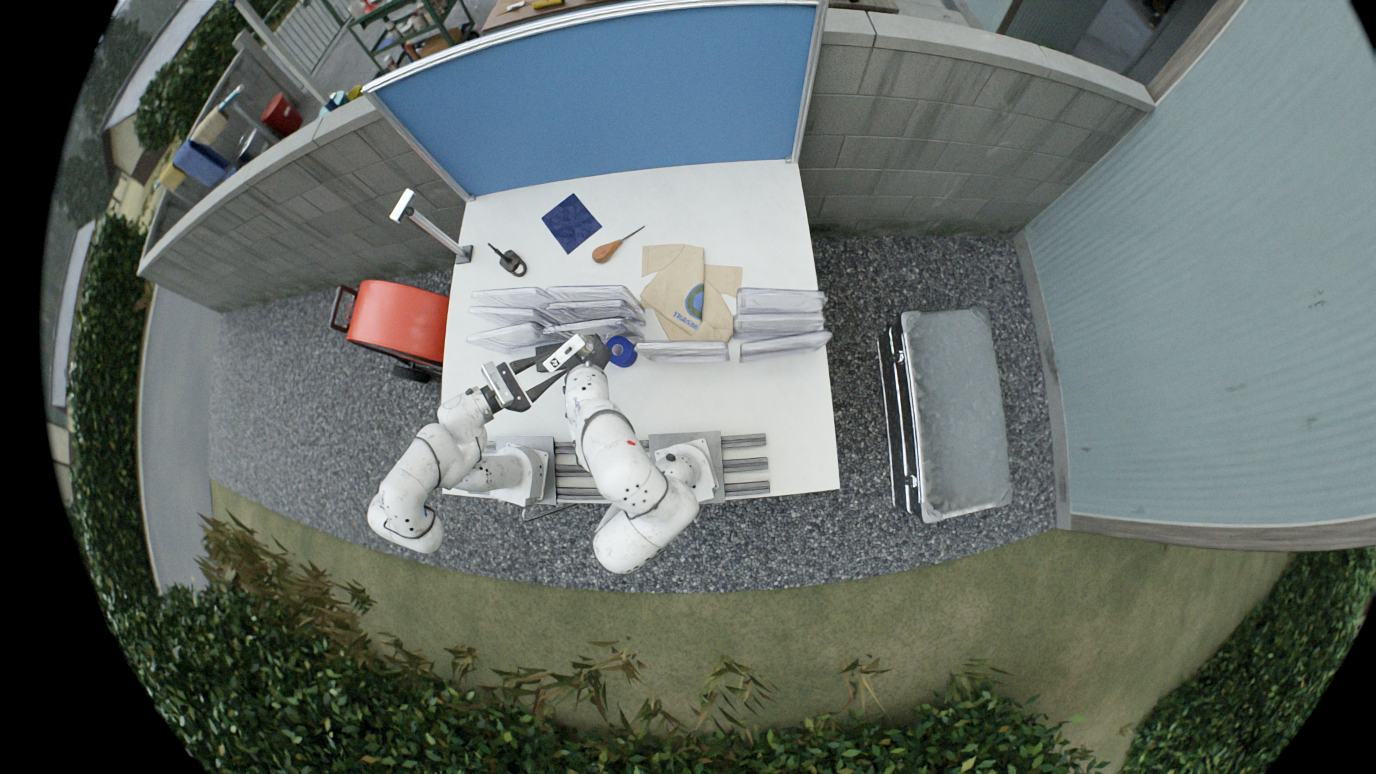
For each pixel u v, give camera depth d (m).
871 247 2.018
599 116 1.010
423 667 1.390
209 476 1.555
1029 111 1.090
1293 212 0.395
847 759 1.087
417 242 1.678
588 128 1.048
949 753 0.984
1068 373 1.645
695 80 0.928
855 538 1.656
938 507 1.364
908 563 1.615
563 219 1.220
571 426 0.684
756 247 1.188
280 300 1.993
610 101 0.962
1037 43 2.311
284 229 1.259
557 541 1.652
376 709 0.968
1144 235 1.109
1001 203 1.693
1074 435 1.578
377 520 0.524
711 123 1.089
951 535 1.642
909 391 1.501
